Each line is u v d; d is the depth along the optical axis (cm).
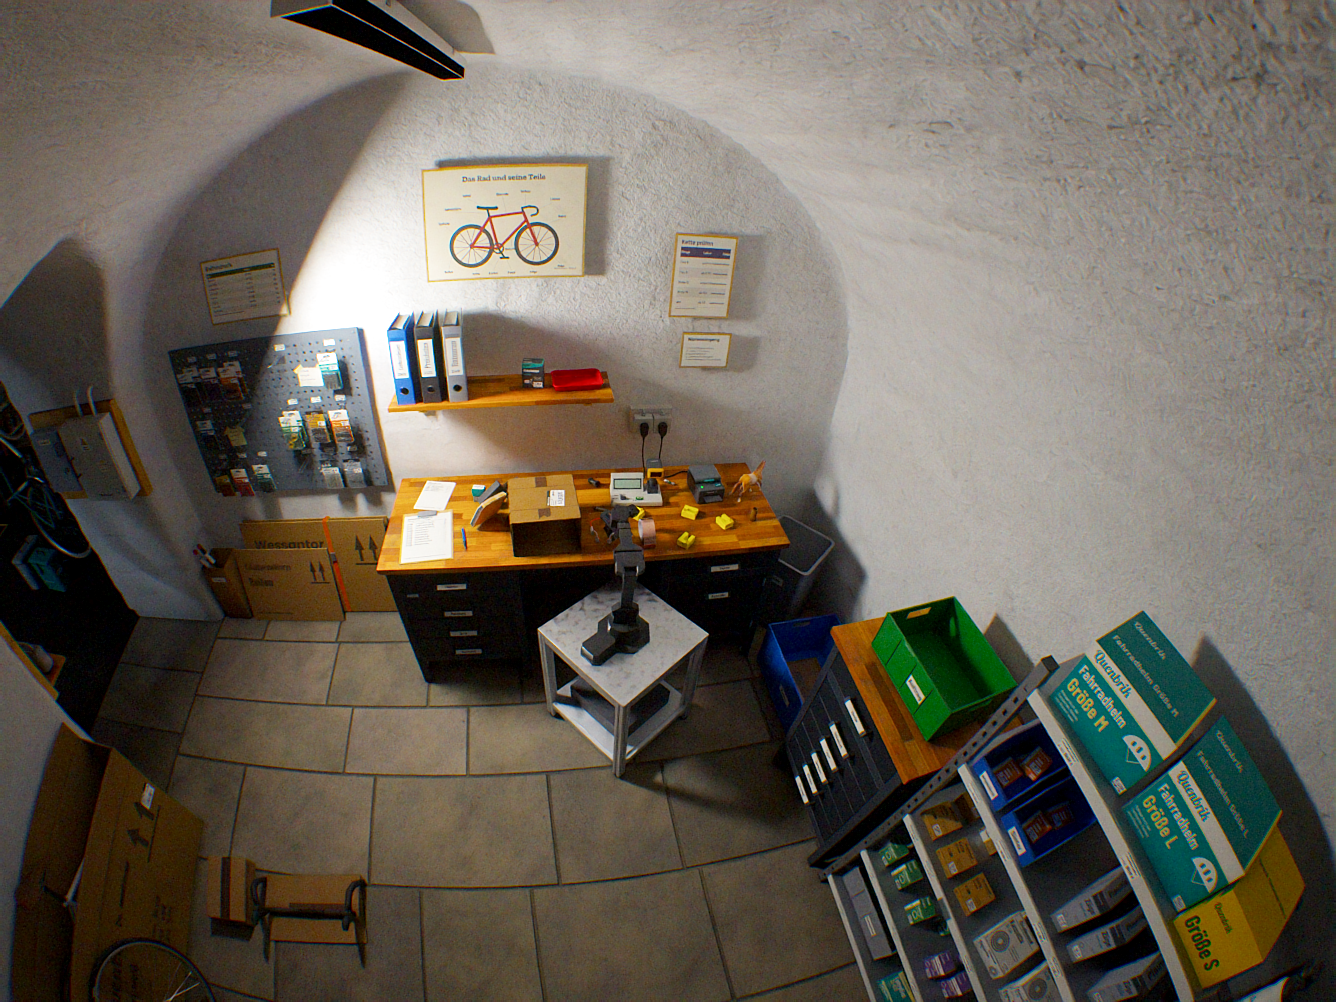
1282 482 45.9
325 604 266.3
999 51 33.5
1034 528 148.9
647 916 167.2
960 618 160.9
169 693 205.0
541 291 215.8
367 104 156.7
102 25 24.7
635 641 204.5
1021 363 128.8
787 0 47.9
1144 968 42.9
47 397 151.7
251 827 164.2
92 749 115.4
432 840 182.9
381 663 253.8
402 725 226.7
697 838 197.2
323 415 216.2
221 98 85.9
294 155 159.2
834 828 169.5
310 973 119.3
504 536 222.9
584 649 195.2
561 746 230.0
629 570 179.0
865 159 112.6
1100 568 119.2
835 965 147.1
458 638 234.1
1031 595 149.8
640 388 251.3
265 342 195.7
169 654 224.5
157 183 112.1
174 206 142.1
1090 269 69.7
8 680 82.6
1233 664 69.2
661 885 178.8
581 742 232.9
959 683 153.7
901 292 181.7
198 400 192.9
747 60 81.1
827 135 112.7
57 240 77.1
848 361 261.2
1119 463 101.0
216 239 167.3
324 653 252.0
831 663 179.4
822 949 153.7
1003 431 155.7
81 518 192.2
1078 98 32.1
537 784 212.7
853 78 66.4
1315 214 15.0
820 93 82.2
